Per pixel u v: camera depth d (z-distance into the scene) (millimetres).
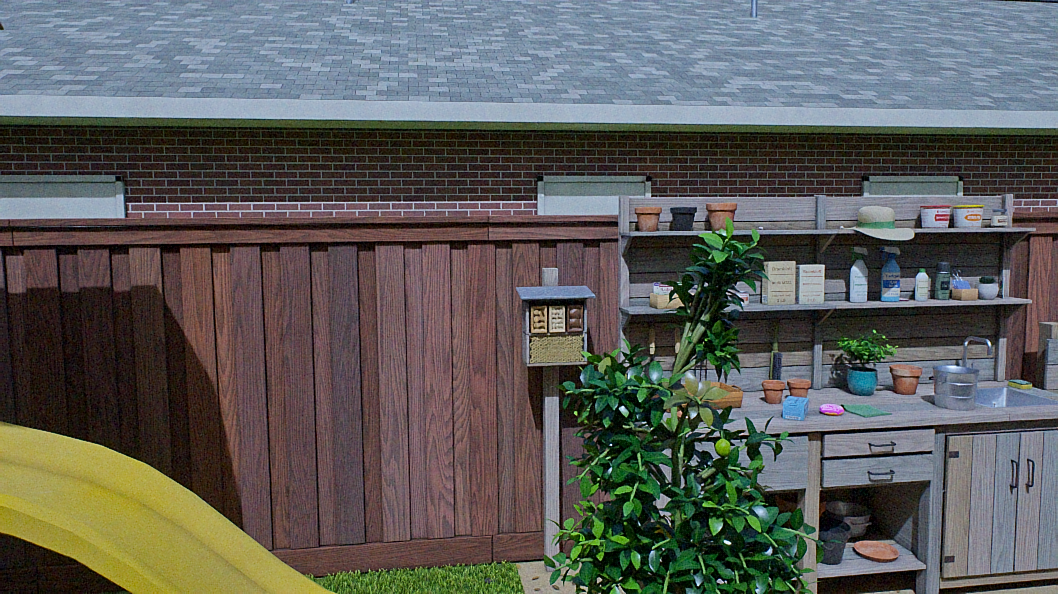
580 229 3794
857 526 3701
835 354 3922
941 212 3767
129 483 2329
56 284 3461
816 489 3310
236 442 3662
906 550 3588
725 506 1658
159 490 2352
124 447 3585
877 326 3944
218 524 2400
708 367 3821
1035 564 3487
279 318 3642
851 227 3874
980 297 3906
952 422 3336
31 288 3446
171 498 2359
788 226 3822
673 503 1749
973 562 3436
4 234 3394
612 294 3865
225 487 3673
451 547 3843
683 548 1762
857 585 3611
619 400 1753
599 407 1739
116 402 3546
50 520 1874
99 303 3497
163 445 3595
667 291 3610
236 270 3575
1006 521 3444
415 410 3780
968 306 4015
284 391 3675
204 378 3597
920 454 3432
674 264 3747
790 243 3831
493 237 3730
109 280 3495
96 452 2329
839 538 3393
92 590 3594
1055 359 4006
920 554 3470
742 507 1716
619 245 3691
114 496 2285
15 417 3500
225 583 2283
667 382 1714
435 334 3745
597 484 1942
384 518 3786
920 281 3839
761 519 1755
